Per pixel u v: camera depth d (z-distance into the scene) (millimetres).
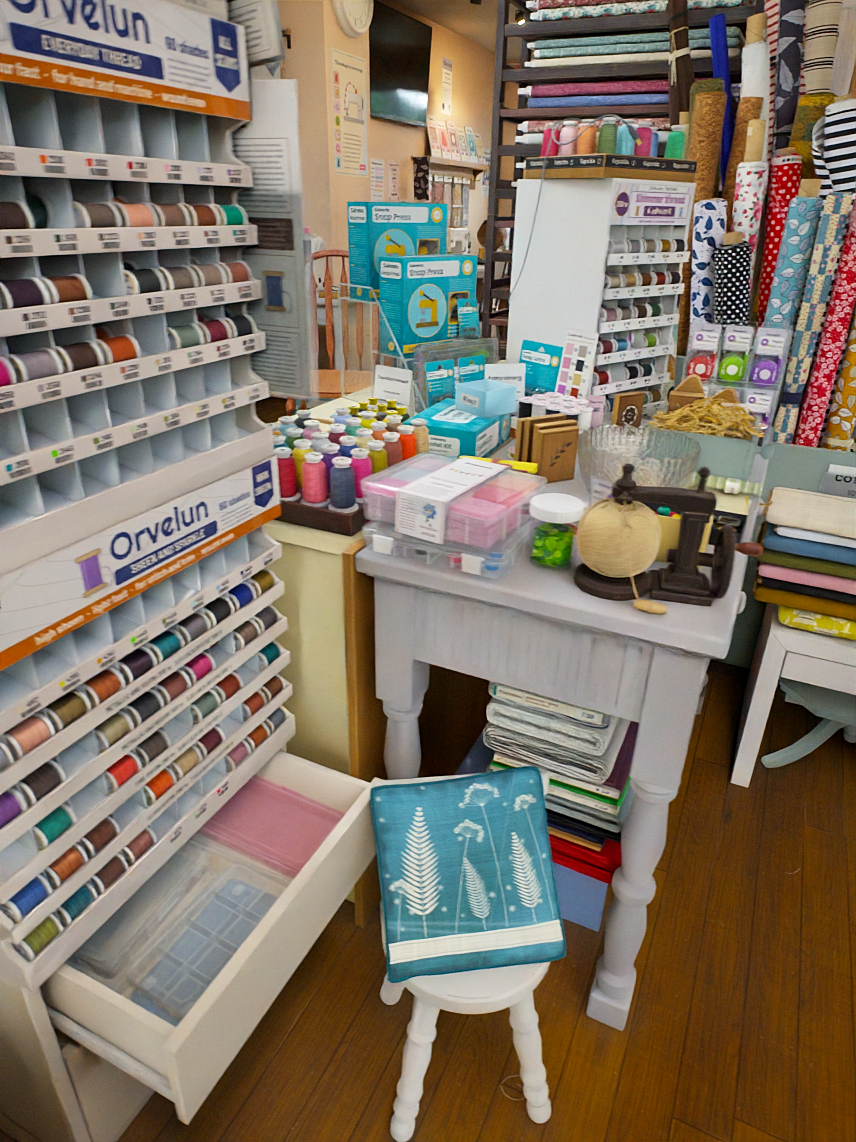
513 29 2248
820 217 1726
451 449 1354
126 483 737
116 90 632
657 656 893
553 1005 1226
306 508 1075
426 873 947
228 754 1022
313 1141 1041
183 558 830
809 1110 1090
